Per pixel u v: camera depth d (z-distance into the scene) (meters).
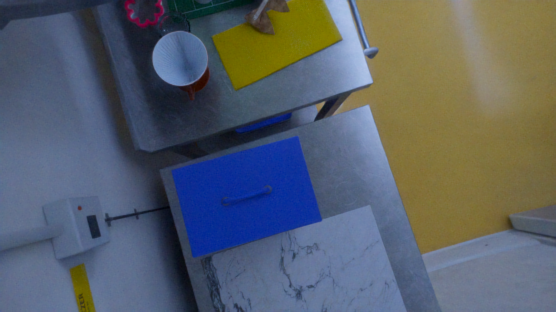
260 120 0.897
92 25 0.959
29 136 0.547
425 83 1.808
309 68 0.890
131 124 0.806
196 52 0.818
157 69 0.785
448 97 1.803
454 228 1.754
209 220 0.716
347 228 0.890
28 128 0.552
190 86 0.785
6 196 0.469
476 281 1.354
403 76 1.811
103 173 0.739
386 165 0.904
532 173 1.776
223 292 0.877
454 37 1.827
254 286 0.878
